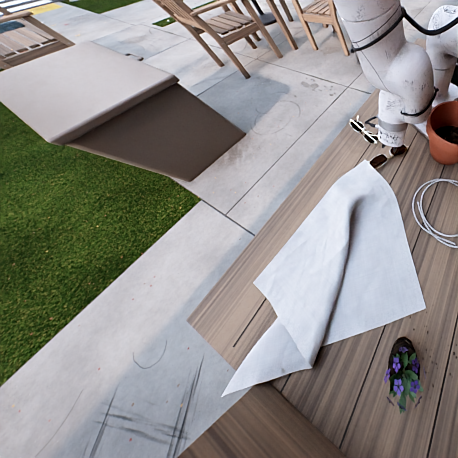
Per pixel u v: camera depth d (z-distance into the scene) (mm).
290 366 283
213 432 198
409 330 304
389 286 336
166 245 1073
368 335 302
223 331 310
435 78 420
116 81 999
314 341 283
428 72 253
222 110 1718
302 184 459
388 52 228
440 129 469
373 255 365
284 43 2420
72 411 736
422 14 2803
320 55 2220
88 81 1008
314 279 338
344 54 2215
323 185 455
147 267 1012
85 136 855
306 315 305
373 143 513
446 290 332
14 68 1113
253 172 1331
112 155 947
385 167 478
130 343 842
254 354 283
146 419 719
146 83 980
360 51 231
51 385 777
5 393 768
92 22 3042
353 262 359
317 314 303
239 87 1911
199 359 806
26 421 725
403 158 492
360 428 250
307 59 2178
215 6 1543
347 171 475
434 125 453
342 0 174
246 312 323
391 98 340
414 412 257
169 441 688
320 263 353
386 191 439
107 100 908
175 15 1668
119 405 741
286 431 231
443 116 450
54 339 858
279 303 323
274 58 2214
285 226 403
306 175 473
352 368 282
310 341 282
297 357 288
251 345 299
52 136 781
